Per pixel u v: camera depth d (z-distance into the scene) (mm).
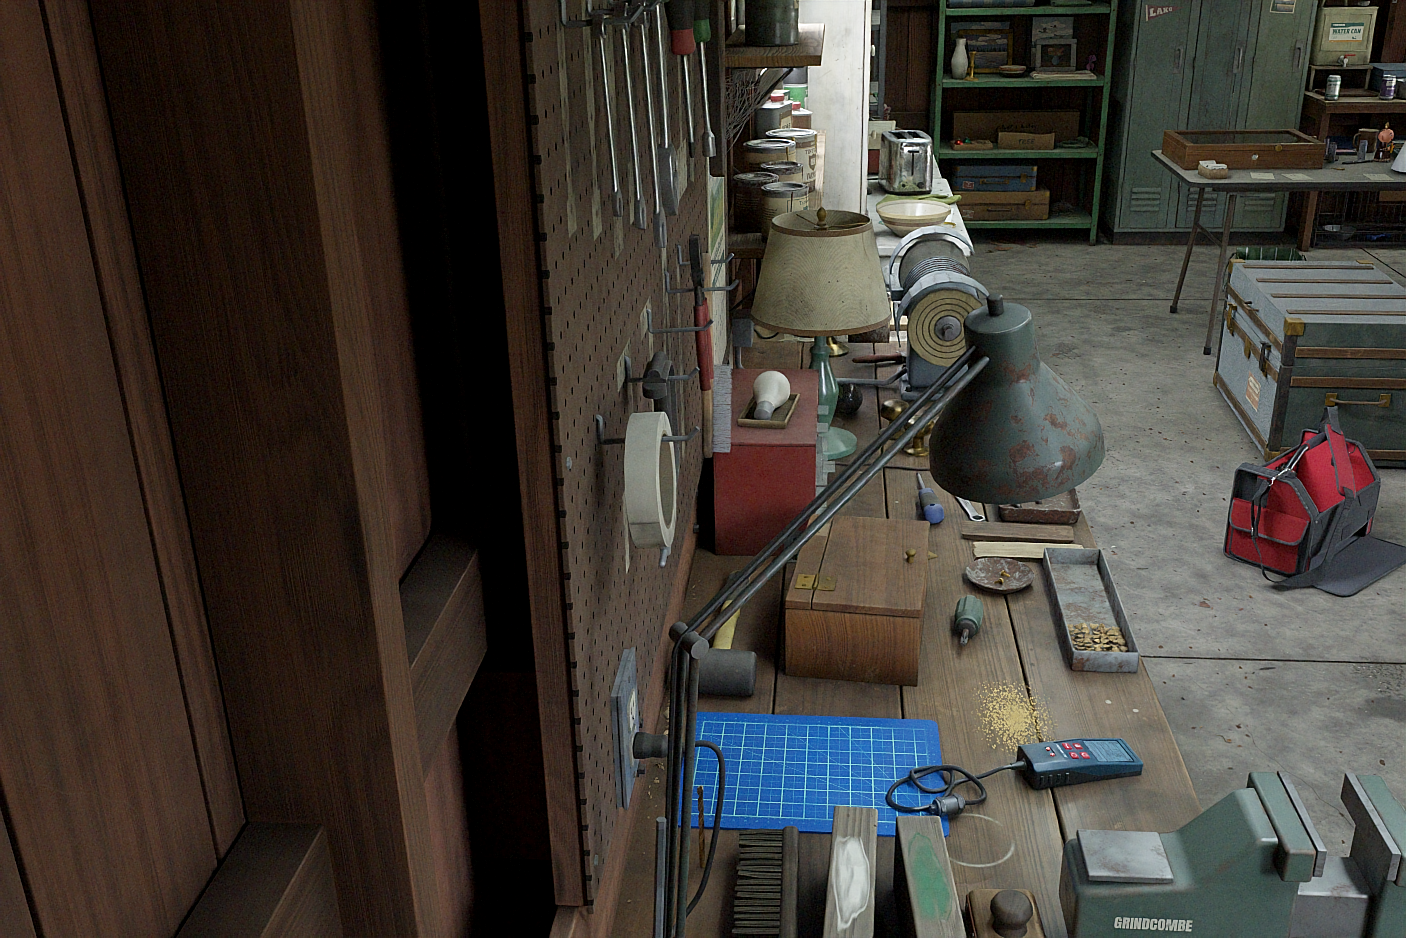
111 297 584
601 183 1085
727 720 1619
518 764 1171
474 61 1153
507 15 830
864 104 3851
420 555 1024
